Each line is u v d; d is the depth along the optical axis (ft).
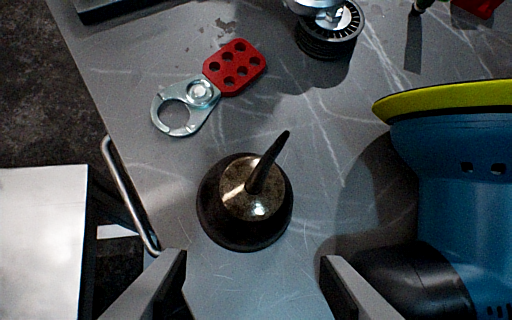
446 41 1.142
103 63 0.961
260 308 0.806
